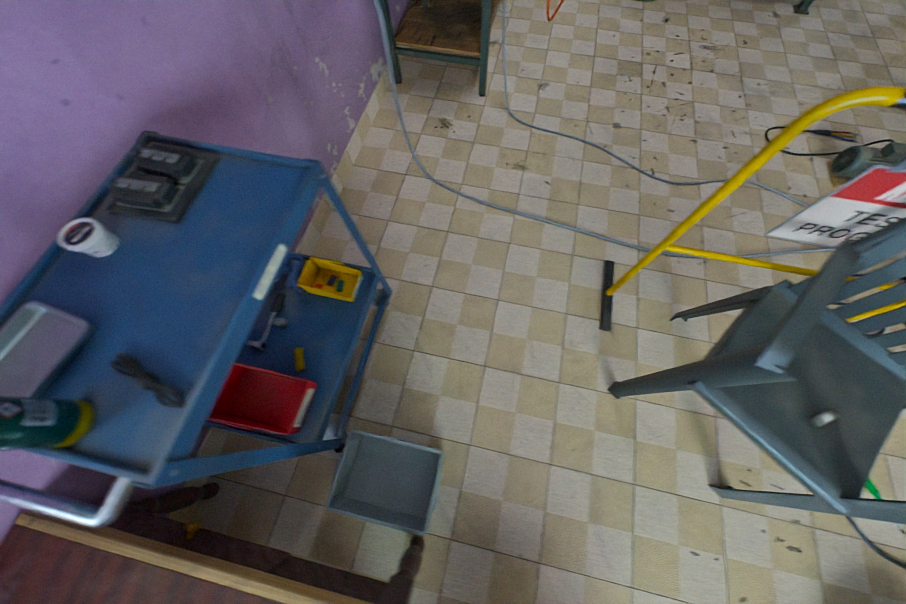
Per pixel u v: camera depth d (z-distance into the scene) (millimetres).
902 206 687
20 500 419
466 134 1741
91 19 603
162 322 518
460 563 1027
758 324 893
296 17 1093
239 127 963
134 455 445
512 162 1665
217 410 880
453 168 1650
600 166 1655
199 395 467
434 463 1133
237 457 570
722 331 1320
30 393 455
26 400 399
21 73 534
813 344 869
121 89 668
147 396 474
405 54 1734
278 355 980
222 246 572
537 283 1403
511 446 1157
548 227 1513
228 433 1170
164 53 732
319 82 1279
